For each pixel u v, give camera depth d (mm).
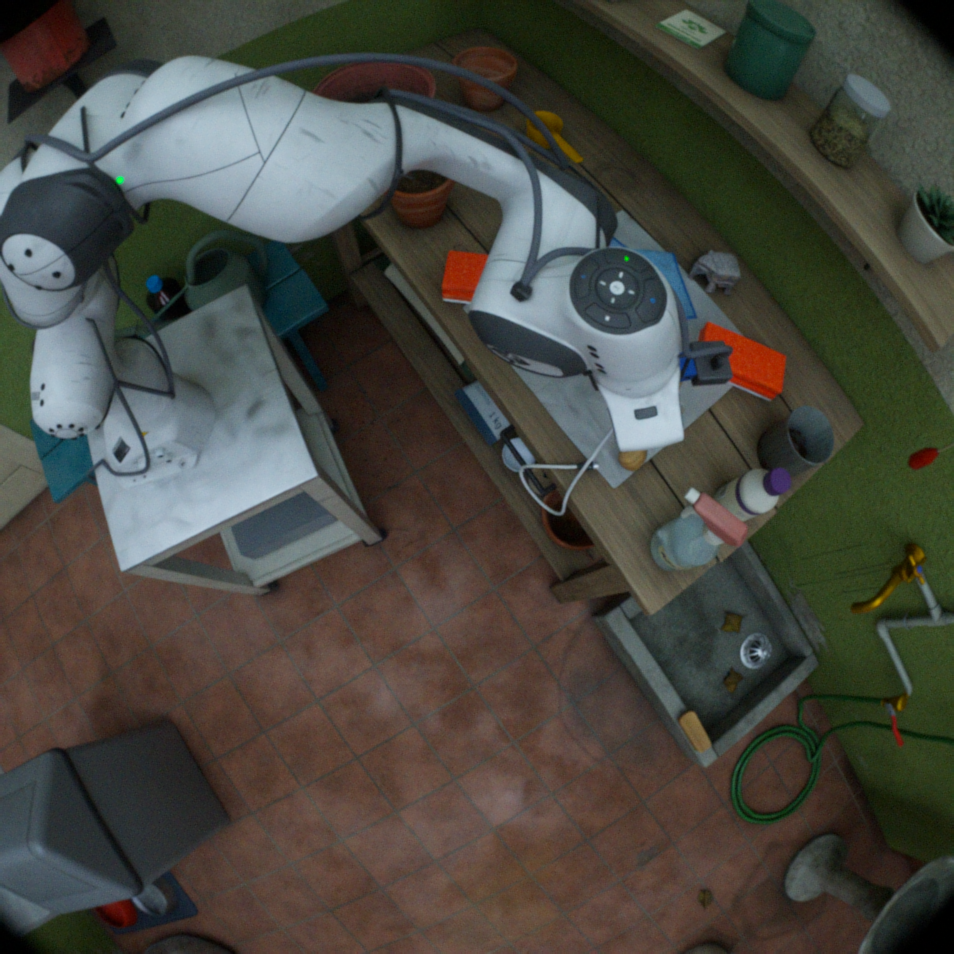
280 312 1369
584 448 851
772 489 673
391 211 953
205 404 895
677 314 433
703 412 865
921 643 956
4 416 1231
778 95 548
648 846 1458
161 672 1578
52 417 533
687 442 856
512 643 1615
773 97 552
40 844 692
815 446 799
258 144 302
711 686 1527
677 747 1536
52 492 1261
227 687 1574
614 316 397
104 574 1646
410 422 1765
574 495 837
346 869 1443
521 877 1441
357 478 1725
